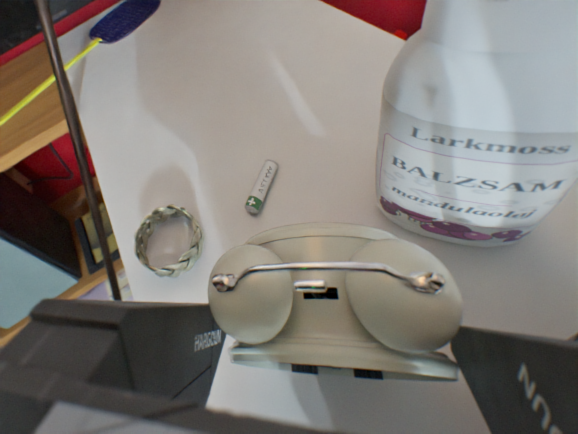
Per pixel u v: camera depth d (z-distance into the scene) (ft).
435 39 0.388
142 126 1.175
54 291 2.079
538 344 0.243
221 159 0.965
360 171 0.799
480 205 0.517
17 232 1.789
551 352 0.230
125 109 1.270
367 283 0.362
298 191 0.823
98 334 0.245
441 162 0.482
